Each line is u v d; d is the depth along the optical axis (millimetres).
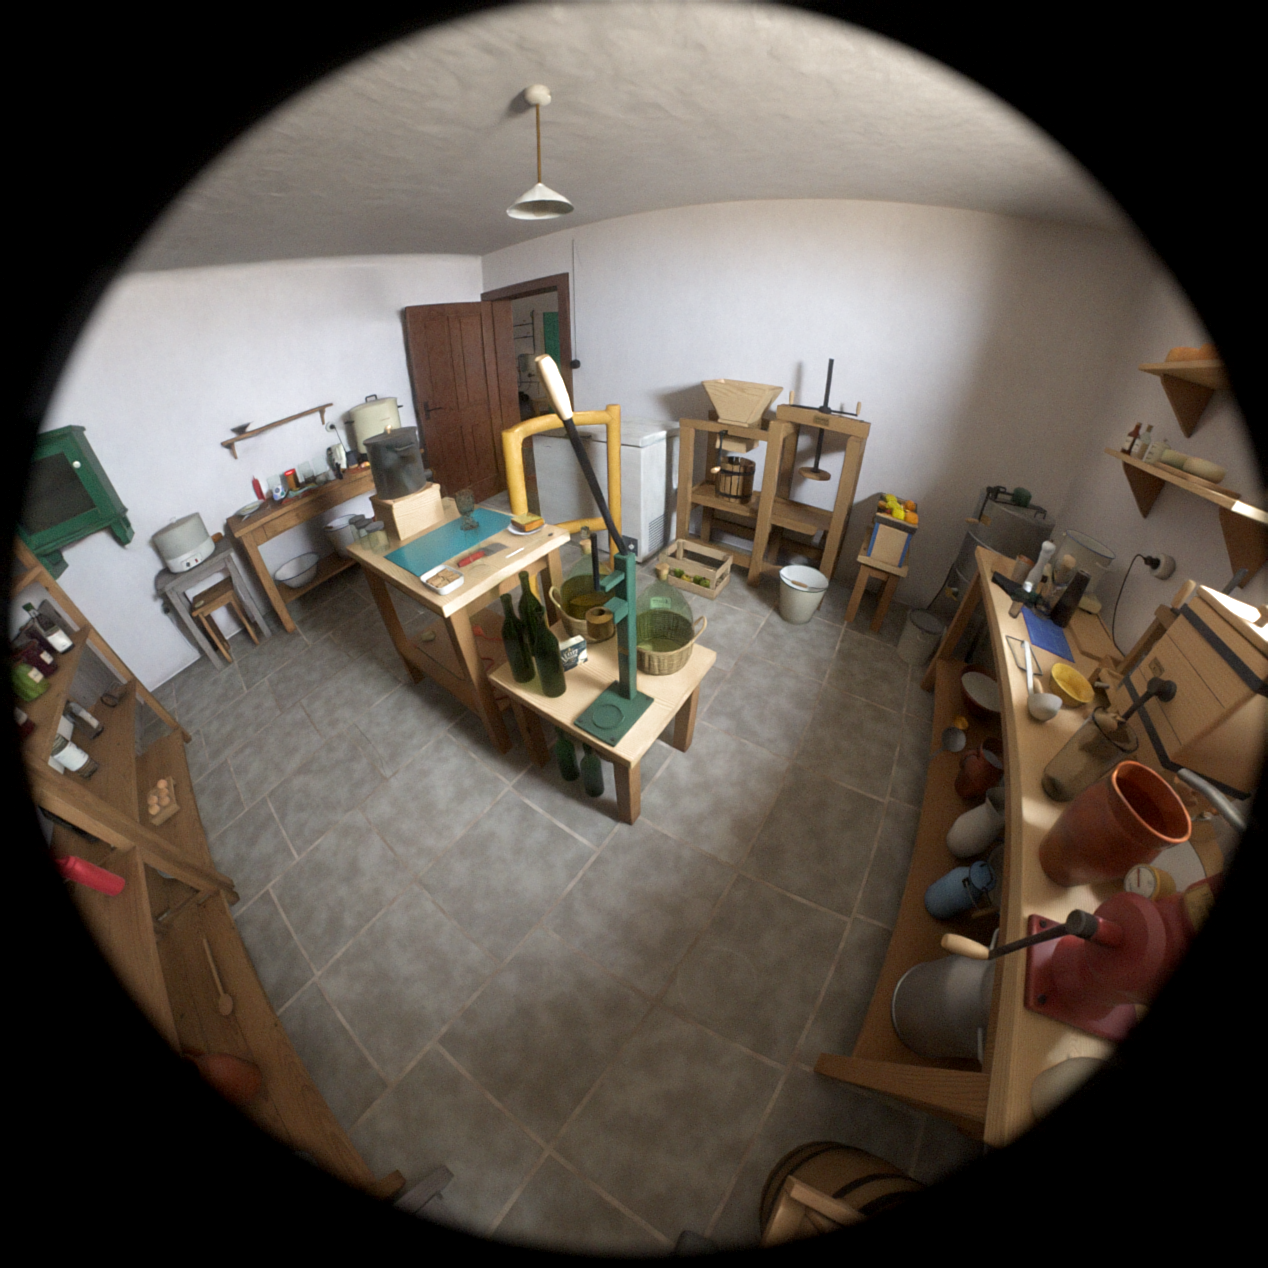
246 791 1277
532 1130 580
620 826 1372
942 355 1568
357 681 1880
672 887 1190
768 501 2205
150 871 805
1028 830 505
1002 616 1027
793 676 1958
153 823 946
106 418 1077
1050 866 424
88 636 913
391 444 1243
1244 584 447
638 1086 690
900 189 1090
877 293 1571
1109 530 1068
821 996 862
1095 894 383
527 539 1386
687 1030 818
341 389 2287
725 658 2064
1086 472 1295
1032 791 565
